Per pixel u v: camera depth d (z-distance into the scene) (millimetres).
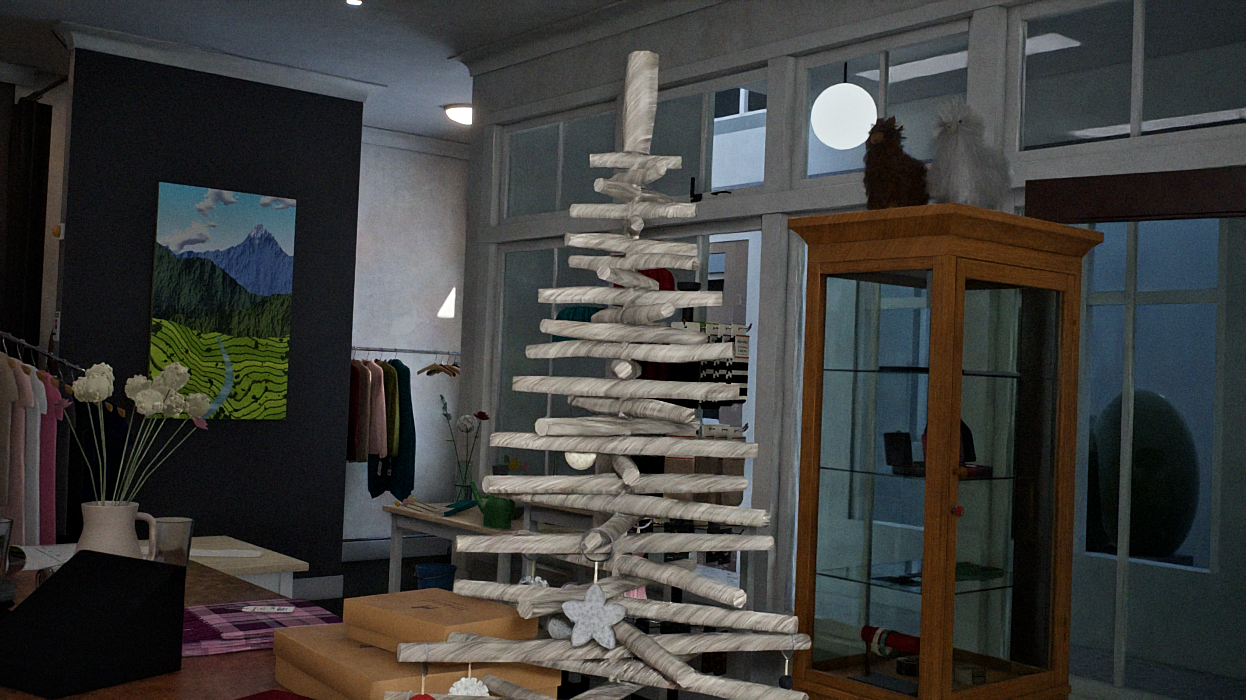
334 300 7239
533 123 6209
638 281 1211
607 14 5631
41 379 4715
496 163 6403
